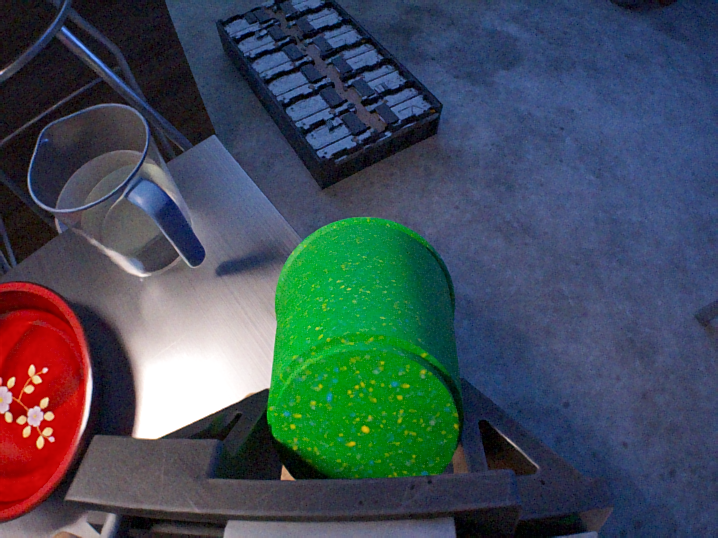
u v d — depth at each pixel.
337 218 1.516
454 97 1.768
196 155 0.532
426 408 0.103
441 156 1.631
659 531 1.062
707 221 1.512
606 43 1.961
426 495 0.071
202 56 1.905
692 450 1.157
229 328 0.435
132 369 0.416
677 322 1.339
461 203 1.540
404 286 0.136
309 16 1.806
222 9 2.070
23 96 0.900
